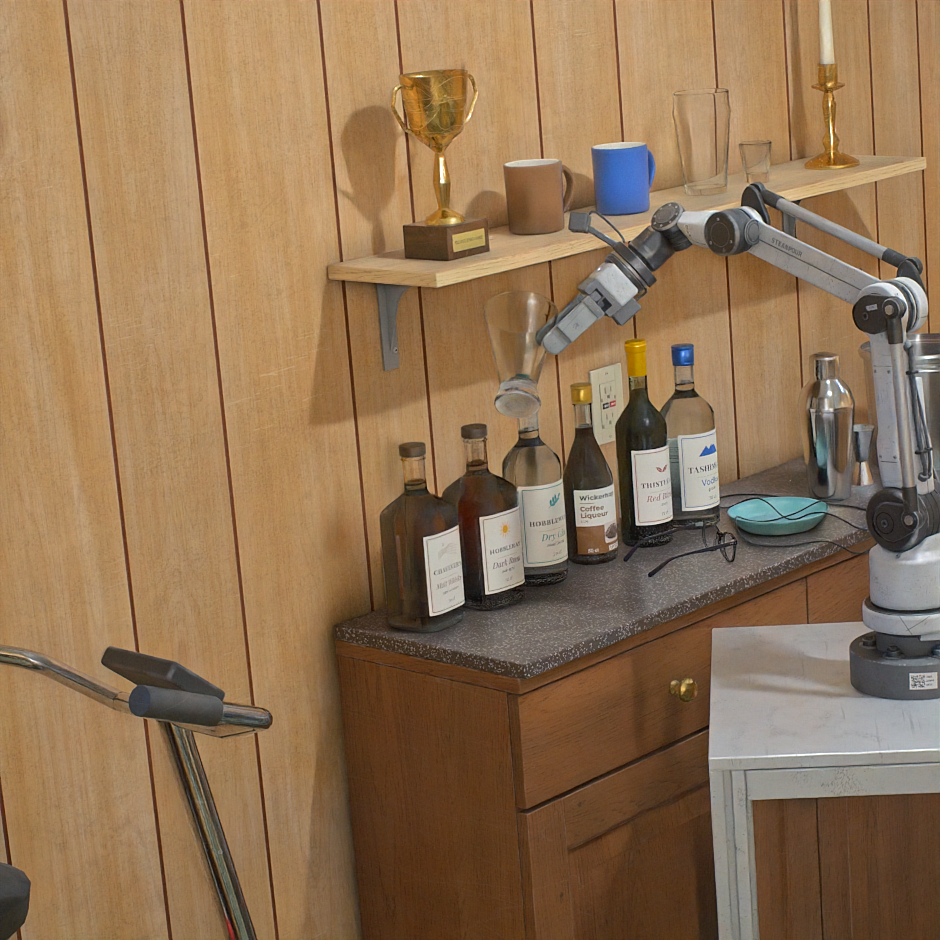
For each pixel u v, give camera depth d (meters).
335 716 3.498
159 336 3.204
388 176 3.463
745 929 2.962
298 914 3.486
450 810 3.379
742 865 2.943
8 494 3.061
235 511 3.326
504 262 3.352
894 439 3.034
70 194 3.081
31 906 3.151
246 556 3.349
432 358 3.561
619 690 3.392
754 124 4.029
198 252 3.235
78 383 3.120
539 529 3.538
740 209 3.181
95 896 3.223
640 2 3.801
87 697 3.181
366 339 3.465
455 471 3.619
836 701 3.072
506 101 3.614
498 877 3.344
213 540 3.304
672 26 3.860
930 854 3.994
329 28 3.356
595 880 3.400
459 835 3.378
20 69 3.009
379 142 3.444
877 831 3.878
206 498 3.288
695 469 3.768
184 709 2.597
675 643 3.468
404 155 3.480
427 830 3.419
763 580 3.569
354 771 3.494
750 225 3.158
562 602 3.480
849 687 3.119
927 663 3.043
